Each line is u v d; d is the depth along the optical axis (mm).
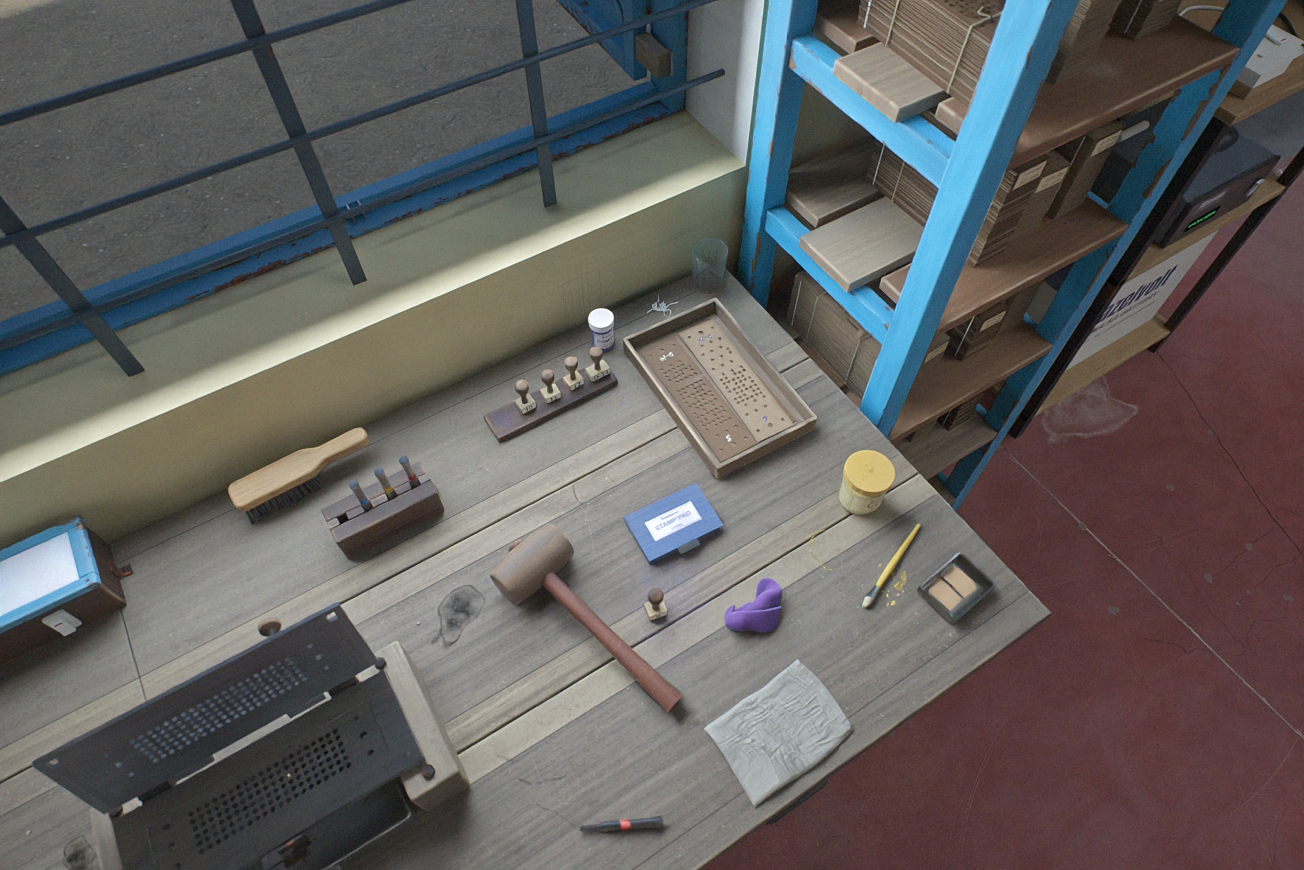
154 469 1067
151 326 1088
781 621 1027
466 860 878
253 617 1030
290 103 903
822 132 1316
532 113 1086
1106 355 2172
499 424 1180
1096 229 1220
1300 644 1831
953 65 919
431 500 1078
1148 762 1692
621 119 1324
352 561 1073
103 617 1030
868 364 1319
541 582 1021
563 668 994
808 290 1380
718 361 1248
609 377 1227
